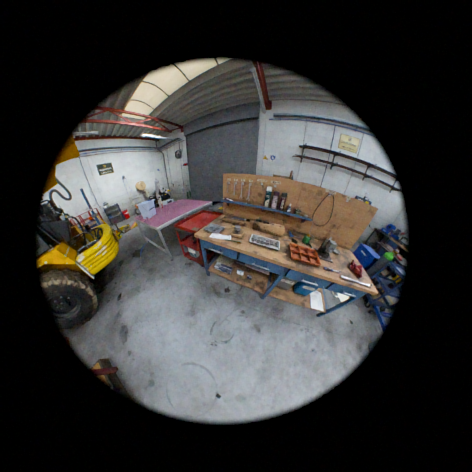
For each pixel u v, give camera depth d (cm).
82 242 106.3
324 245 70.1
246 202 121.6
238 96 147.2
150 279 145.3
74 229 88.7
